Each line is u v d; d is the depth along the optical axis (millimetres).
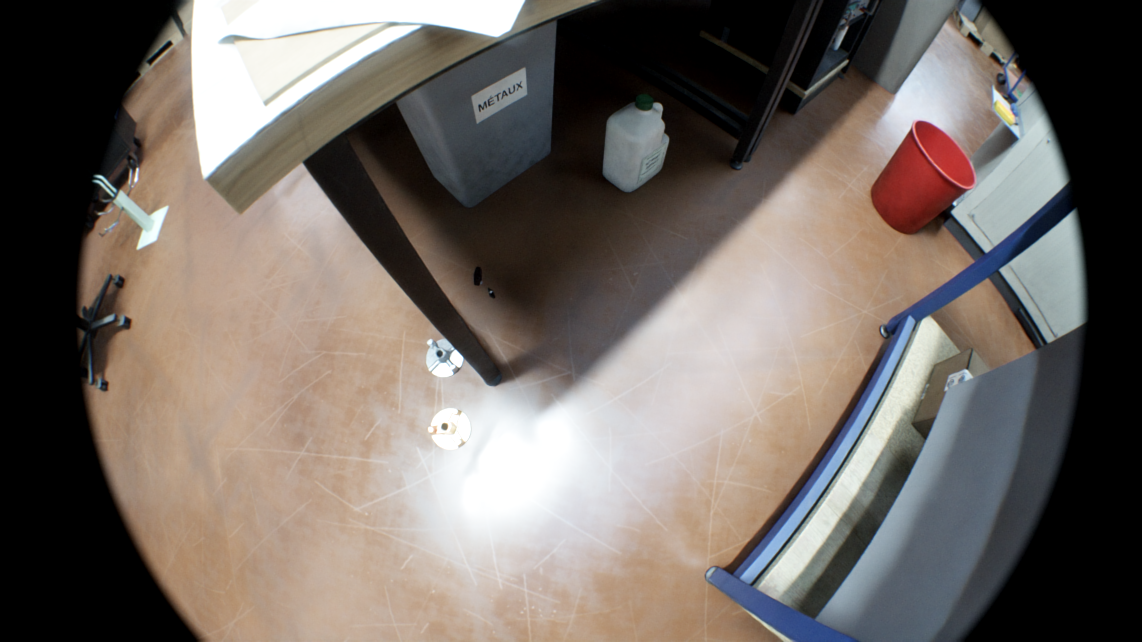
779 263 1111
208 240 1132
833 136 1355
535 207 1167
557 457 901
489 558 805
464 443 901
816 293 1076
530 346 1004
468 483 871
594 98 1367
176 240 1138
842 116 1417
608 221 1151
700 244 1128
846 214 1198
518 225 1141
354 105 201
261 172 180
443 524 831
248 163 169
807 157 1293
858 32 1248
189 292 1045
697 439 920
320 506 824
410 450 895
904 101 1544
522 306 1045
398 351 990
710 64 1493
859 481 712
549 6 246
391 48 190
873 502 691
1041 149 644
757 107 1006
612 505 860
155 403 877
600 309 1045
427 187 1197
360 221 330
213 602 651
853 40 1297
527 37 794
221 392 918
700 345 1011
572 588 783
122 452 782
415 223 1143
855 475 718
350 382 954
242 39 209
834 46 1340
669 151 1268
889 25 1270
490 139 990
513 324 1025
